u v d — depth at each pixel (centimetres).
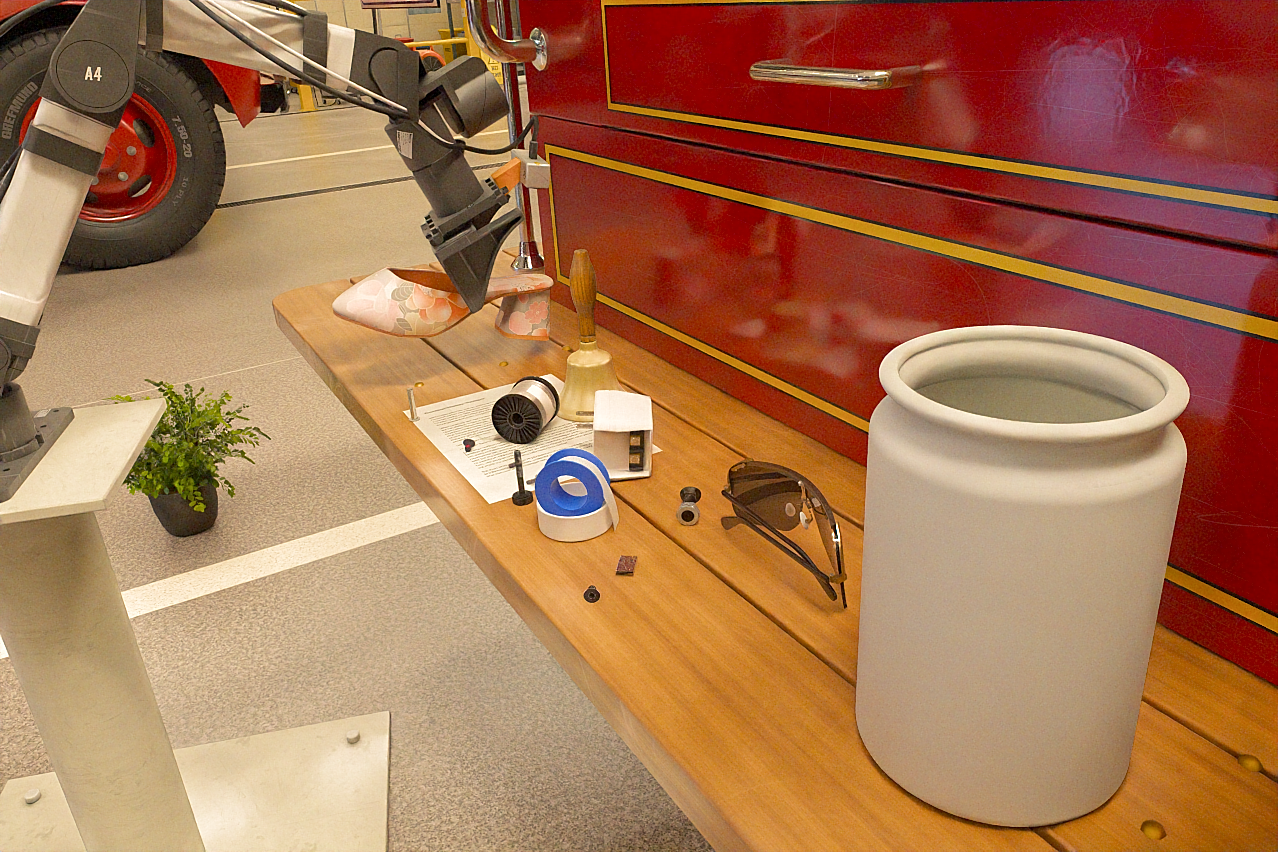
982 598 43.0
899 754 49.6
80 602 96.8
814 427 88.1
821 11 73.3
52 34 369.7
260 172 617.3
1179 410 40.9
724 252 93.4
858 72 66.1
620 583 69.7
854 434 83.4
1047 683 43.9
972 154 64.6
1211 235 52.3
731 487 75.2
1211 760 51.5
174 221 410.8
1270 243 49.8
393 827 126.8
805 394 87.9
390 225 455.1
